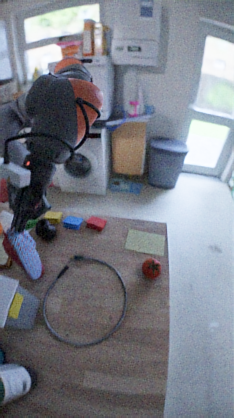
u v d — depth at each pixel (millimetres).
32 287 409
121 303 393
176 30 1084
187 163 2386
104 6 1022
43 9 1012
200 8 843
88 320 359
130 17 881
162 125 1901
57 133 285
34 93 244
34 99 250
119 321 355
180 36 1124
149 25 917
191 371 763
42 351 290
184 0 817
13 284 278
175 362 828
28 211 338
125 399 219
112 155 1988
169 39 1172
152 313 373
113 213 1843
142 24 918
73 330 337
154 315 369
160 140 1881
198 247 1525
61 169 1762
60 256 488
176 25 1043
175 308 1124
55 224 578
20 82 1631
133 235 549
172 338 959
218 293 1180
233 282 1236
